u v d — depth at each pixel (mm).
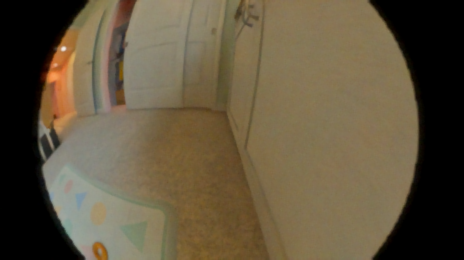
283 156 159
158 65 933
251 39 274
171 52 895
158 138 618
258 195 221
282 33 131
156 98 1102
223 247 184
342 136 63
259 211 202
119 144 482
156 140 595
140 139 575
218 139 688
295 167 128
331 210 56
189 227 226
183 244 173
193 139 658
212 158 523
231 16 760
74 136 332
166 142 592
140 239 133
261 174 234
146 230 167
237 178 425
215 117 1041
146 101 1093
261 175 234
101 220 98
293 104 137
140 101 1076
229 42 919
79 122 594
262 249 175
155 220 208
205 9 712
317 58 80
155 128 731
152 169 395
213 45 957
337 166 65
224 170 460
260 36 211
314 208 79
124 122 768
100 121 724
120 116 898
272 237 128
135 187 290
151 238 152
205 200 321
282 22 120
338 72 58
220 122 940
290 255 75
